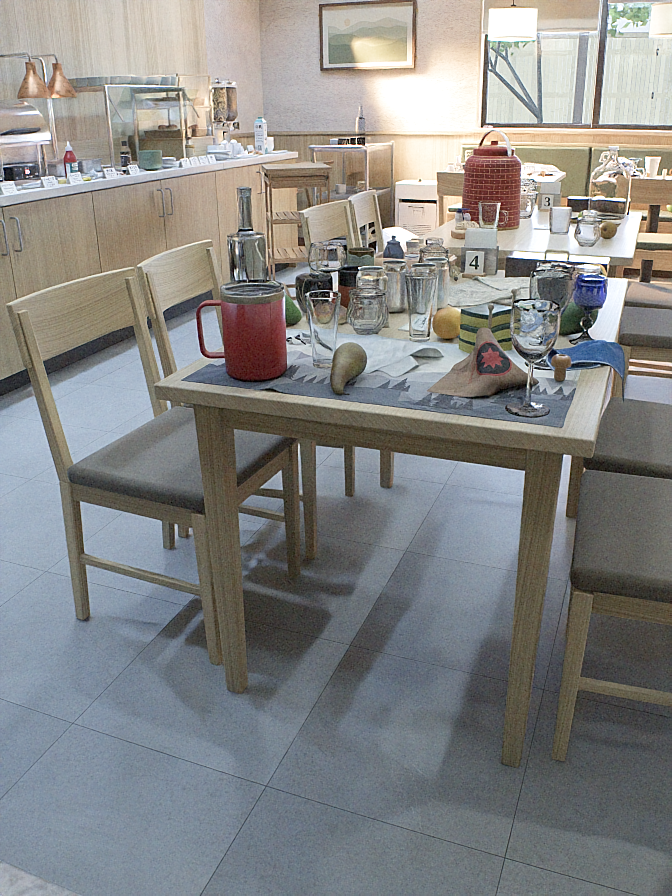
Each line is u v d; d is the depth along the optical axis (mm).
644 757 1493
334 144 5897
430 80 6038
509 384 1295
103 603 1997
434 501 2486
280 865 1291
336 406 1259
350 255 2053
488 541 2255
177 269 2198
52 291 1750
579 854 1298
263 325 1327
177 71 5383
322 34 6180
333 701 1658
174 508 1656
